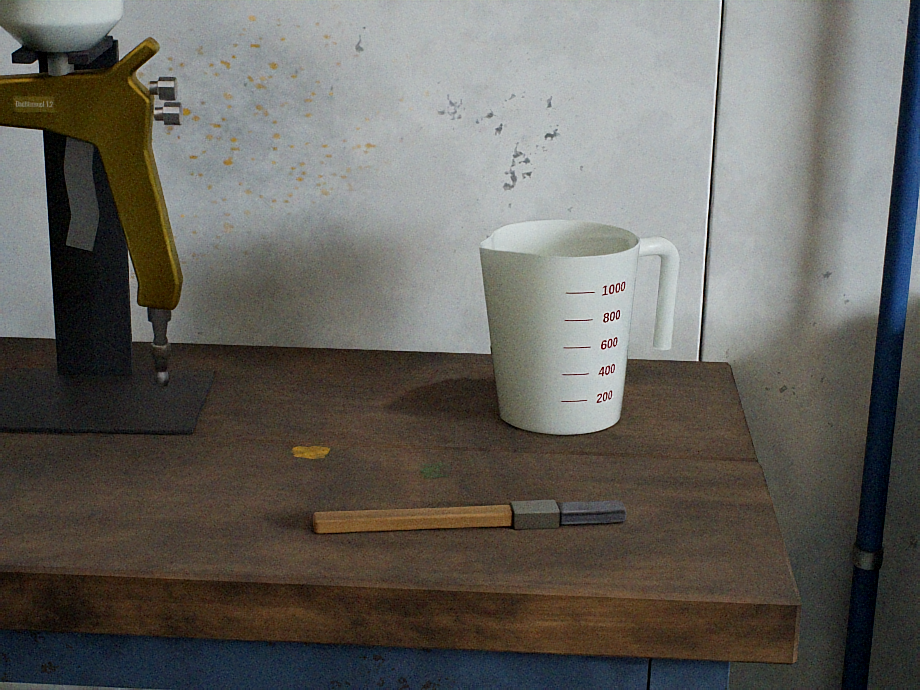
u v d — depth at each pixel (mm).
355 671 1068
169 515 1109
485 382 1369
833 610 1510
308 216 1425
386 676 1068
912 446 1457
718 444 1247
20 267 1455
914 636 1513
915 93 1308
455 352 1455
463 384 1364
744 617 1012
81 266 1328
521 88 1380
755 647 1018
